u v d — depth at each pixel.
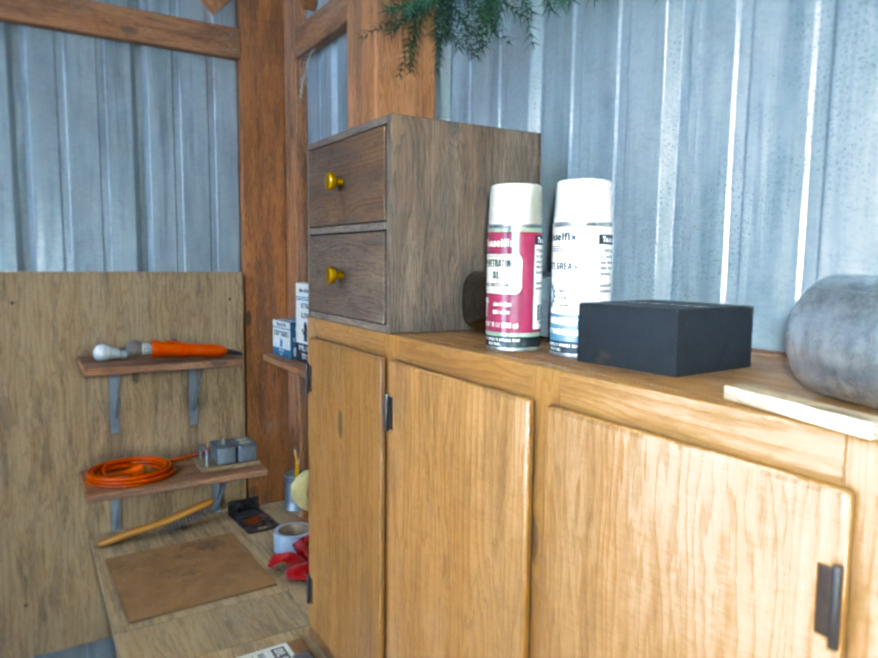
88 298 1.958
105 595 1.486
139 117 2.053
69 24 1.892
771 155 0.840
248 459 2.049
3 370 1.869
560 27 1.150
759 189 0.855
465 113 1.402
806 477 0.463
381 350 1.019
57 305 1.920
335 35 1.898
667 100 0.975
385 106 1.366
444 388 0.846
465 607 0.825
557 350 0.779
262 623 1.377
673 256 0.994
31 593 1.953
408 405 0.928
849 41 0.758
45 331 1.911
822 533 0.449
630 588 0.595
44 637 1.981
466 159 1.029
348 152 1.078
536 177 1.100
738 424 0.512
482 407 0.777
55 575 1.980
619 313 0.696
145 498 2.087
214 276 2.132
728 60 0.885
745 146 0.871
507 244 0.804
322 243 1.186
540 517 0.715
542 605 0.699
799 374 0.549
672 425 0.564
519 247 0.802
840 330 0.501
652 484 0.569
